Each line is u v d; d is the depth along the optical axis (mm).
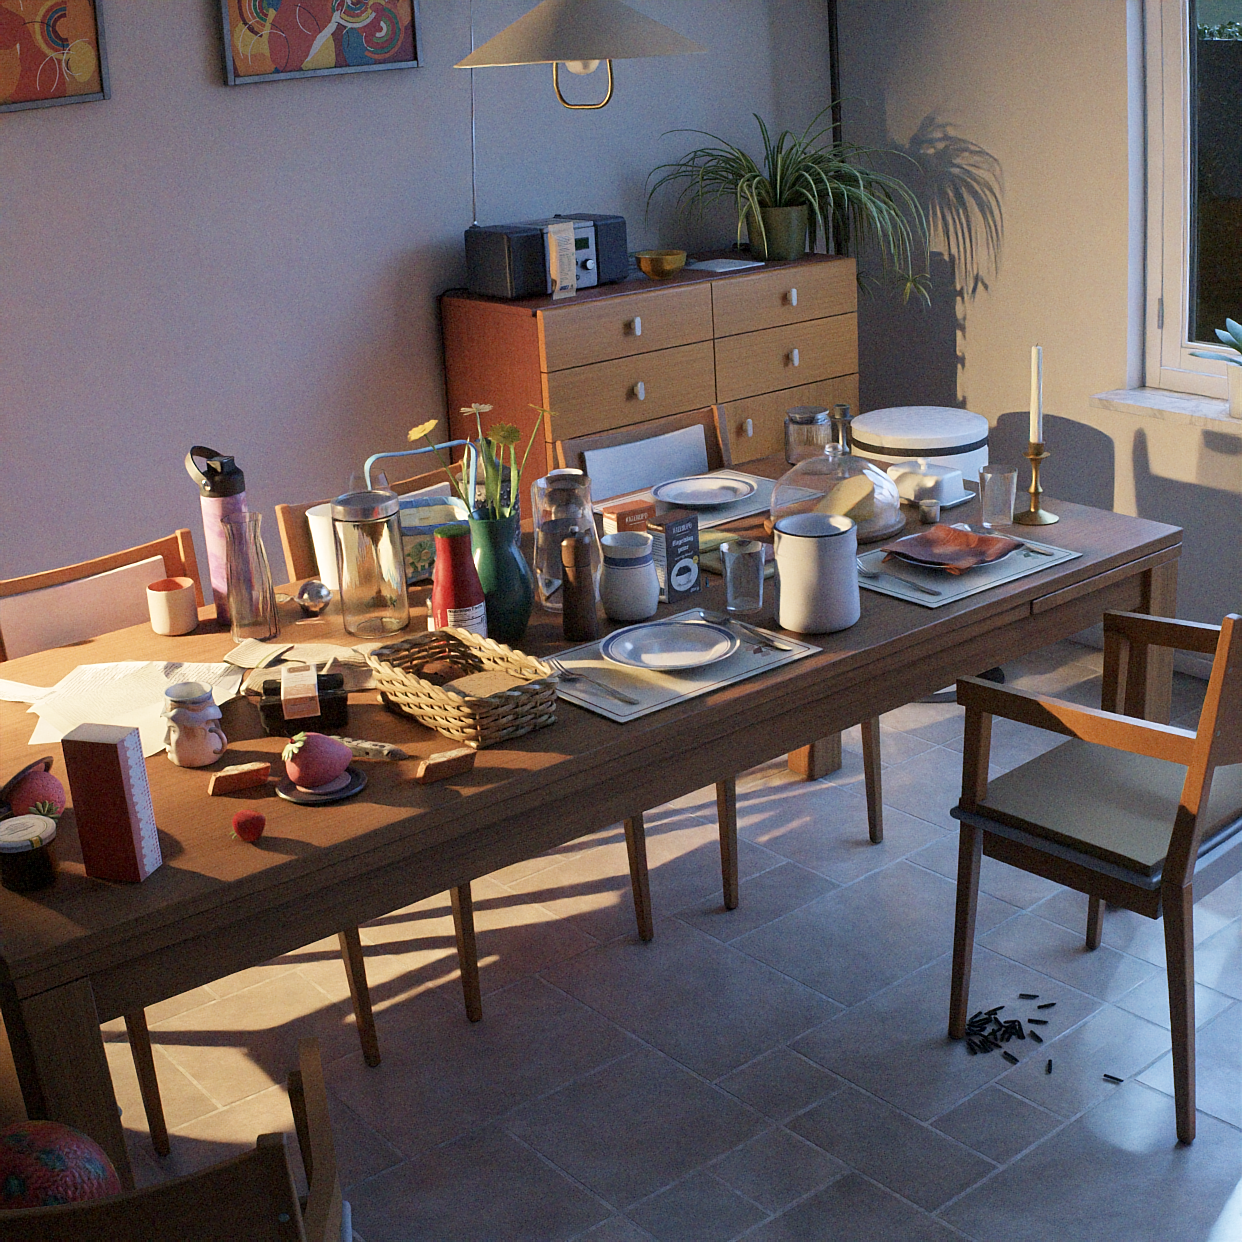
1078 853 2591
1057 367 4510
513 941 3332
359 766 2283
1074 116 4244
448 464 4342
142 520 3850
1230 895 3298
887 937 3256
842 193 4437
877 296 4958
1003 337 4630
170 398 3825
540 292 4046
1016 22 4301
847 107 4849
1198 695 4271
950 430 4157
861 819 3744
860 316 5033
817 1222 2473
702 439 3687
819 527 2719
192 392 3855
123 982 1943
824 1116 2727
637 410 4099
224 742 2294
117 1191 1740
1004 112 4417
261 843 2077
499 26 4129
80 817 1986
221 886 1977
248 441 3975
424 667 2477
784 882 3495
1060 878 2645
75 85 3473
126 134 3606
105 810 1970
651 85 4461
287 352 3984
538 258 4009
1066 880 2637
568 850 3691
